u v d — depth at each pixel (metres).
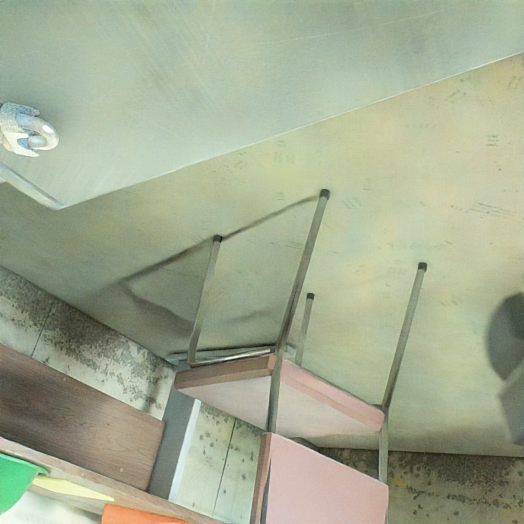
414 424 3.158
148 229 2.051
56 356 2.724
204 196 1.808
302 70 0.307
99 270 2.416
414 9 0.264
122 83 0.345
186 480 3.155
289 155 1.563
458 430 3.082
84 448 2.518
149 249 2.171
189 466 3.182
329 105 0.323
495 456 3.296
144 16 0.301
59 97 0.367
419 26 0.271
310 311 2.151
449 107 1.311
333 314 2.284
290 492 1.376
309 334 2.489
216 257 1.949
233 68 0.316
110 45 0.322
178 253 2.148
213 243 1.975
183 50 0.314
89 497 2.172
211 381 1.647
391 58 0.289
